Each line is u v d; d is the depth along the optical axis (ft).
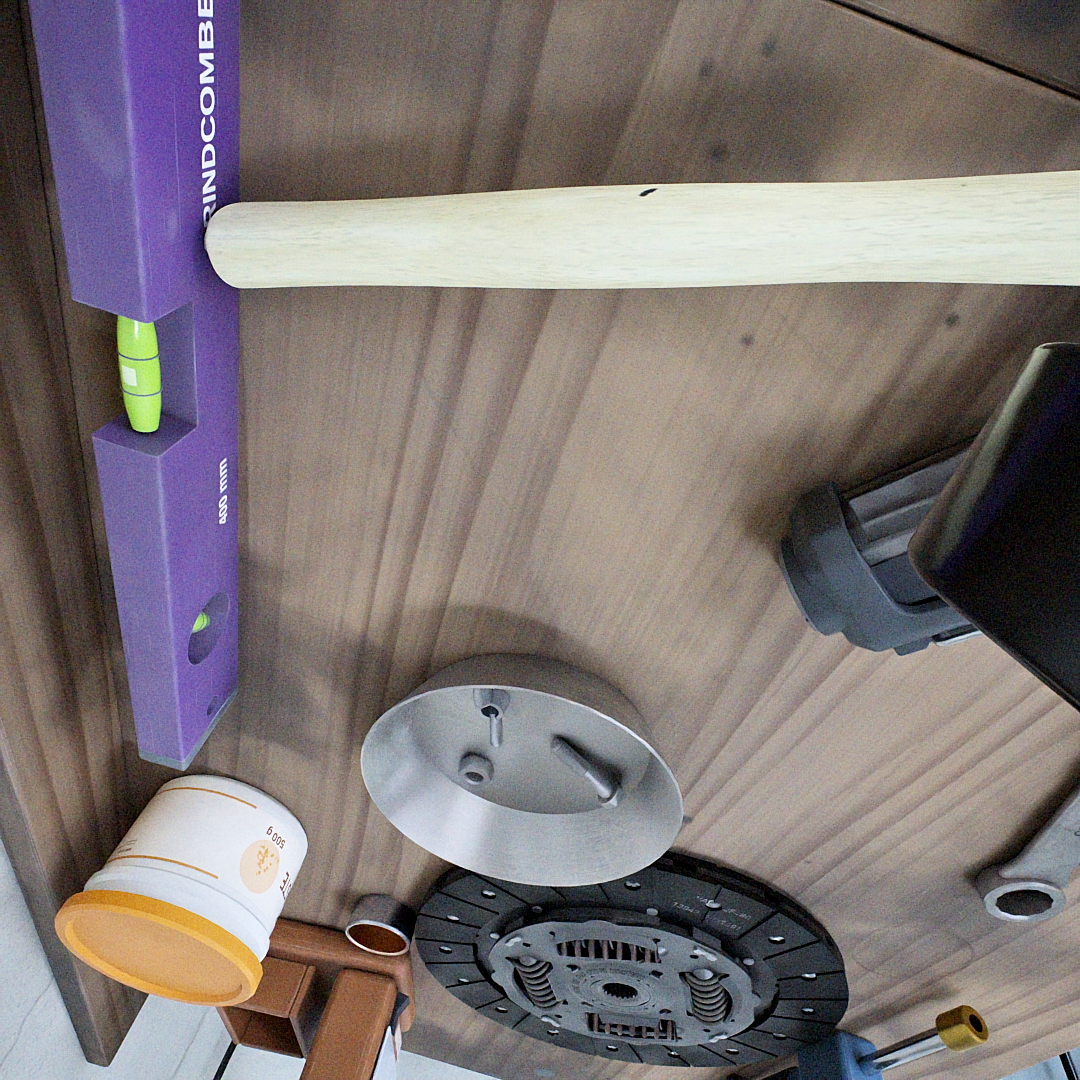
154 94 0.536
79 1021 1.681
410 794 1.167
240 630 1.093
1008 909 1.162
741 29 0.563
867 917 1.300
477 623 1.005
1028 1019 1.431
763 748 1.069
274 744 1.264
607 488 0.838
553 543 0.899
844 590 0.711
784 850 1.216
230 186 0.677
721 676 0.993
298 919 1.689
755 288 0.678
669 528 0.858
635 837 1.131
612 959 1.391
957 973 1.368
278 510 0.936
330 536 0.950
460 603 0.986
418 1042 2.064
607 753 1.113
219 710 1.122
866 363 0.704
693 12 0.561
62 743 1.116
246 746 1.282
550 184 0.651
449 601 0.987
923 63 0.559
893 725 0.998
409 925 1.533
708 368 0.732
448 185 0.665
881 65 0.563
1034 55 0.545
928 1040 1.412
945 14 0.539
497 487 0.861
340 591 1.009
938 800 1.078
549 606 0.964
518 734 1.119
